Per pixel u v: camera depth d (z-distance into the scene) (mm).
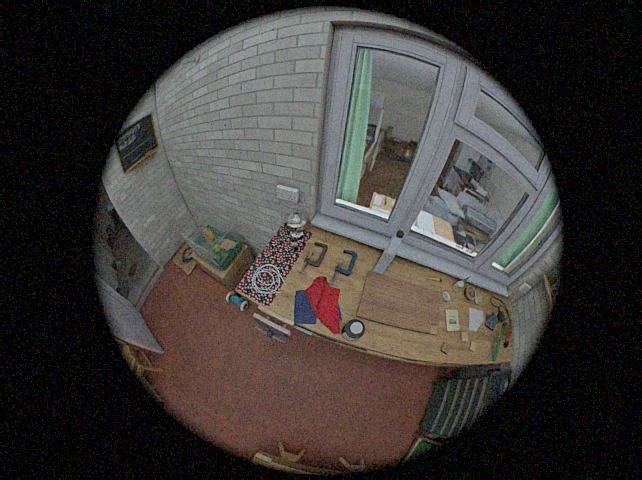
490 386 405
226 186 1191
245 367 1148
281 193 993
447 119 444
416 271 982
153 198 1213
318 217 1113
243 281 837
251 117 688
